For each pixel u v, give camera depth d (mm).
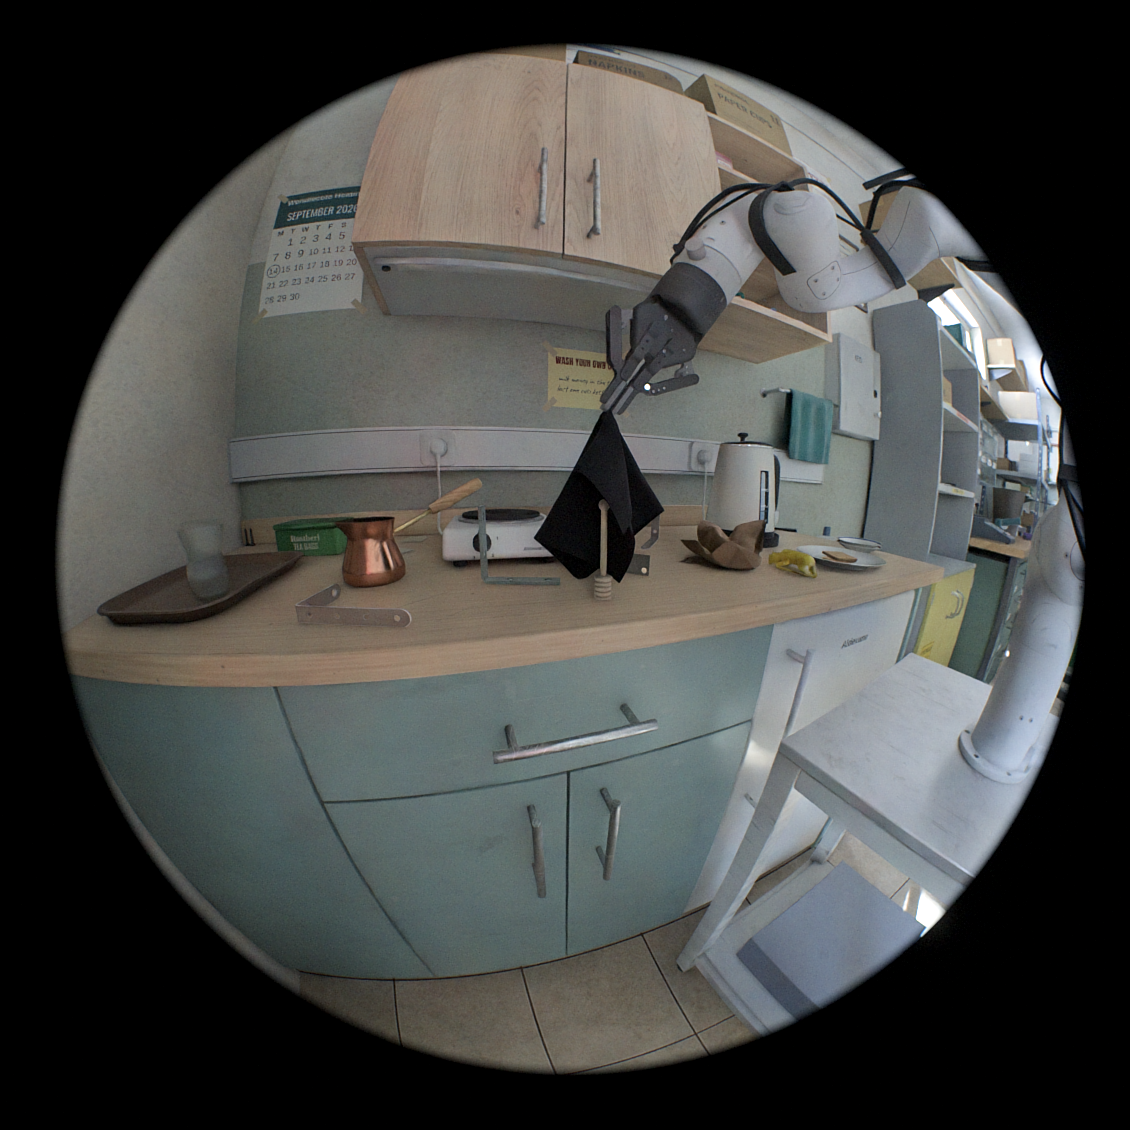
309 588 398
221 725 247
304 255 570
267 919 305
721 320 711
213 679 220
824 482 1181
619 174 474
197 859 254
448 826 346
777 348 828
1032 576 217
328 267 600
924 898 469
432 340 722
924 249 180
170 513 432
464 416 786
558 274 544
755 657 419
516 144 412
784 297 315
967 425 1027
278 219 512
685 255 291
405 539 713
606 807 409
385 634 287
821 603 406
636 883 489
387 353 700
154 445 375
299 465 667
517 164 426
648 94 420
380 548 413
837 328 1050
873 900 416
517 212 454
